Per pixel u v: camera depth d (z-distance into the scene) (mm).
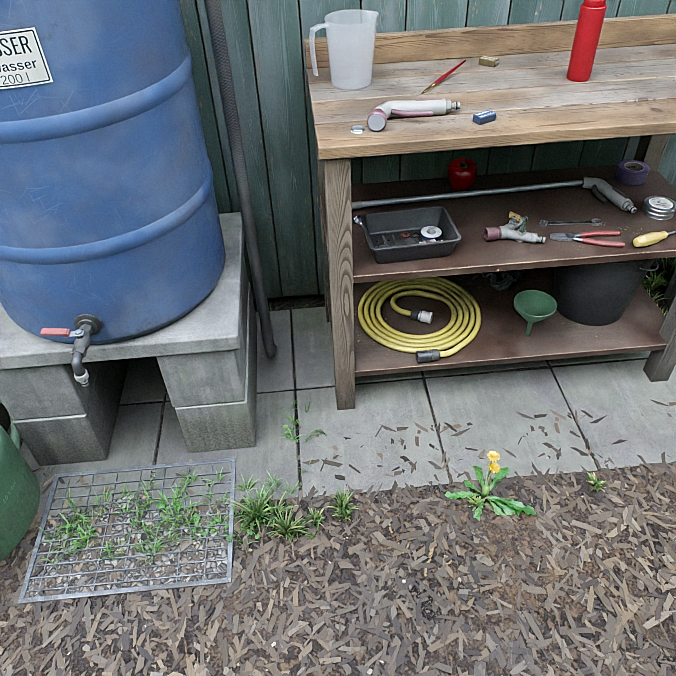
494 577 1452
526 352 1774
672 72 1488
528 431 1763
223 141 1785
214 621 1402
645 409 1806
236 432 1704
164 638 1374
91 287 1298
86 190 1160
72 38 1001
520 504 1570
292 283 2157
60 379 1515
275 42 1614
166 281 1378
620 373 1915
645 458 1681
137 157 1182
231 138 1388
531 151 1892
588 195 1750
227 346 1464
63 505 1637
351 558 1502
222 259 1573
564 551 1491
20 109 1035
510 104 1384
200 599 1440
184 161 1291
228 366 1527
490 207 1722
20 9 944
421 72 1548
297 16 1576
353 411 1842
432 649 1339
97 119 1090
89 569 1501
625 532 1526
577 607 1395
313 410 1850
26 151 1084
